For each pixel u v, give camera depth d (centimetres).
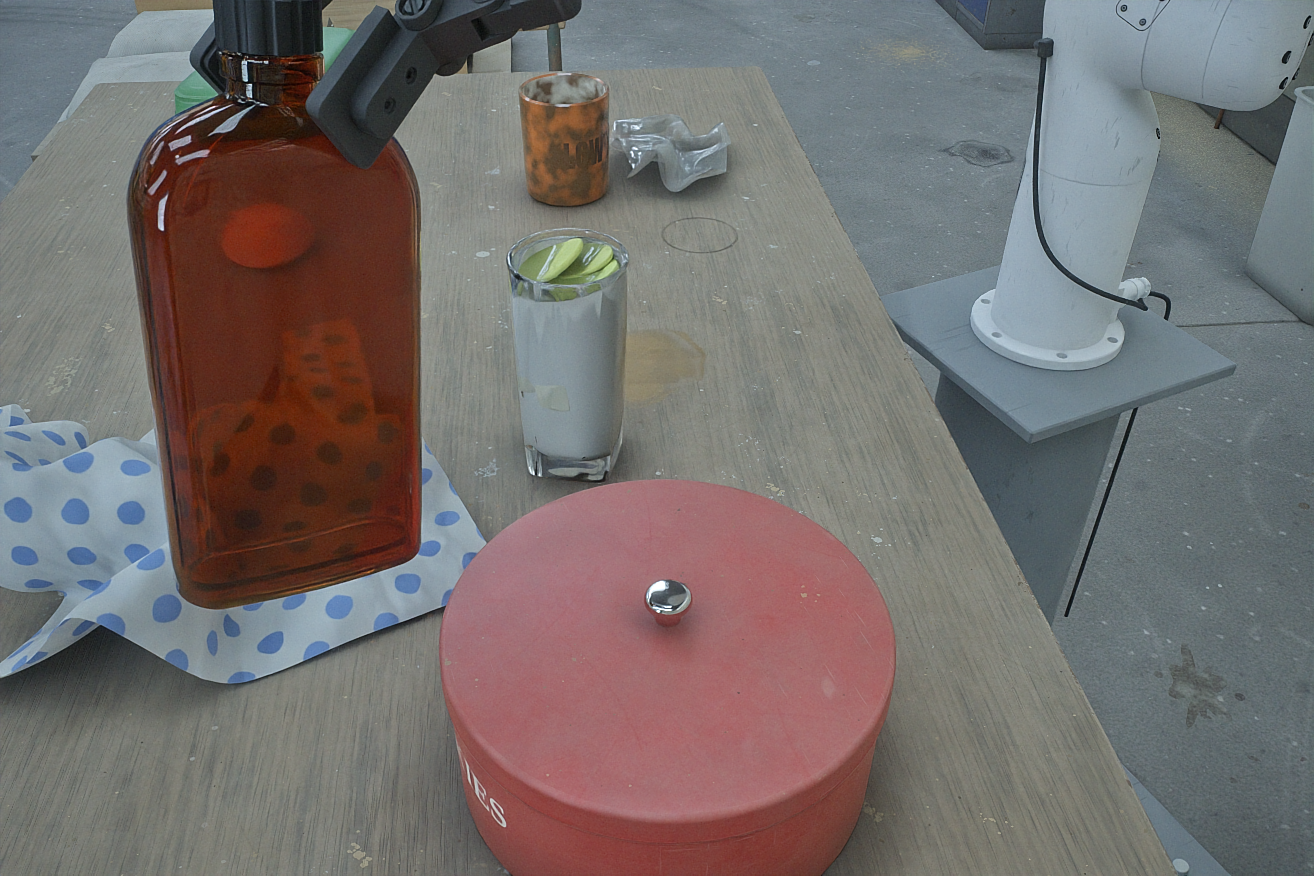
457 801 52.2
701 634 48.6
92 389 78.0
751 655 47.7
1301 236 226.3
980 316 96.0
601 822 42.2
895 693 57.5
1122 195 83.7
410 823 51.2
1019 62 351.4
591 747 44.0
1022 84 336.1
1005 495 98.0
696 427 75.3
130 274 90.8
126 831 50.7
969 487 70.7
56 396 77.3
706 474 71.4
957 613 62.0
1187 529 178.7
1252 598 166.7
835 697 46.1
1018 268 90.3
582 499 55.9
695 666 47.2
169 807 51.7
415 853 50.0
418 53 34.9
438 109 119.5
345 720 55.8
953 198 273.5
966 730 55.7
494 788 45.7
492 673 46.9
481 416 76.0
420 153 110.4
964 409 96.5
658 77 127.9
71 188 103.3
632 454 72.9
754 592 50.7
